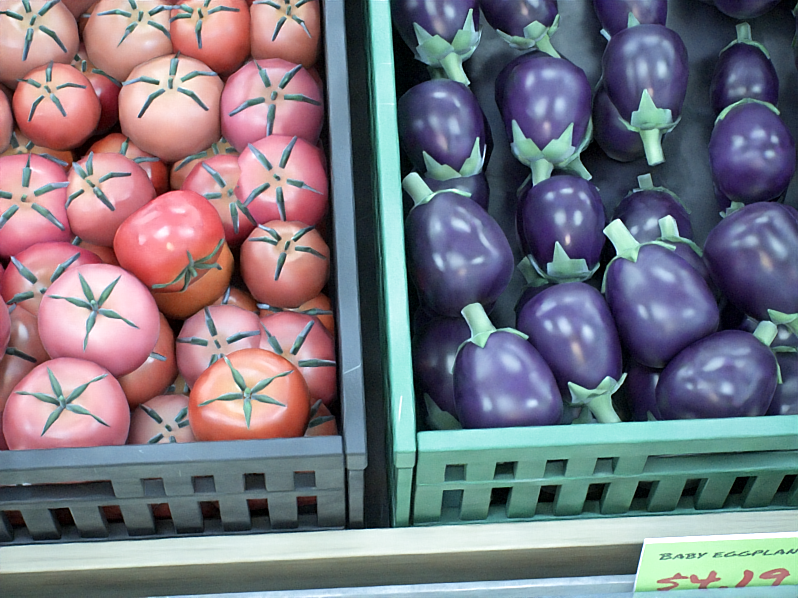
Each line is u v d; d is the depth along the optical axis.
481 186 1.310
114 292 1.188
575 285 1.196
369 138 1.379
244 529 1.251
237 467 1.146
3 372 1.220
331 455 1.138
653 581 1.237
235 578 1.268
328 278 1.275
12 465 1.133
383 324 1.308
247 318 1.235
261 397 1.163
